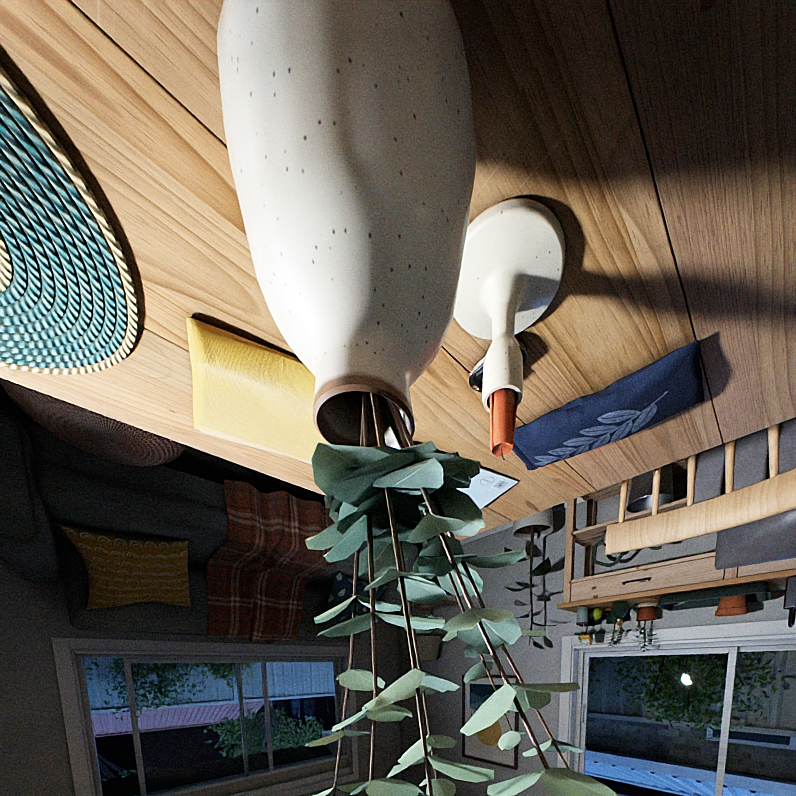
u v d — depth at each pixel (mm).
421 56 128
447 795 261
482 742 2860
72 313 299
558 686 140
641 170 221
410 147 134
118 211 238
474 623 125
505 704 135
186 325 317
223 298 294
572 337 334
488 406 299
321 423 185
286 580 2299
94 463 1352
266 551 1833
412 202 139
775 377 384
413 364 182
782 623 1532
